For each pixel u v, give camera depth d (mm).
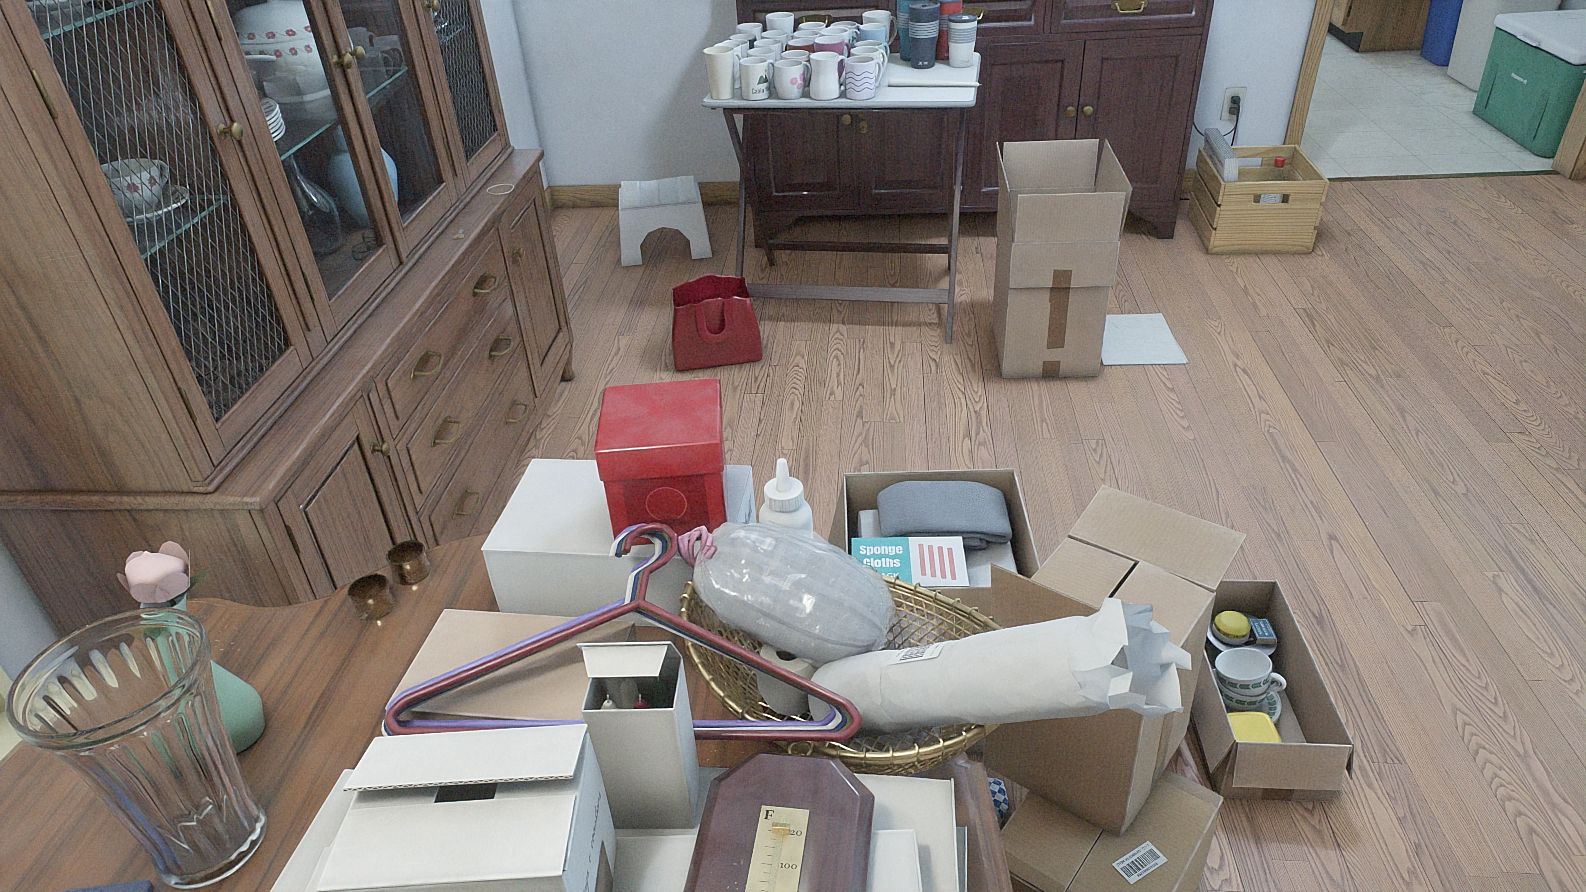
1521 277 3303
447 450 2184
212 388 1555
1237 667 1947
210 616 1217
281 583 1635
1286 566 2276
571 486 1212
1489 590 2185
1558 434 2617
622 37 3883
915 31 2999
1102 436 2719
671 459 1051
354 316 1950
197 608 1230
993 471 1942
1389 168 4106
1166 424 2747
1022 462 2644
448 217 2359
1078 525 1608
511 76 3831
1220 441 2671
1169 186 3588
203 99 1527
